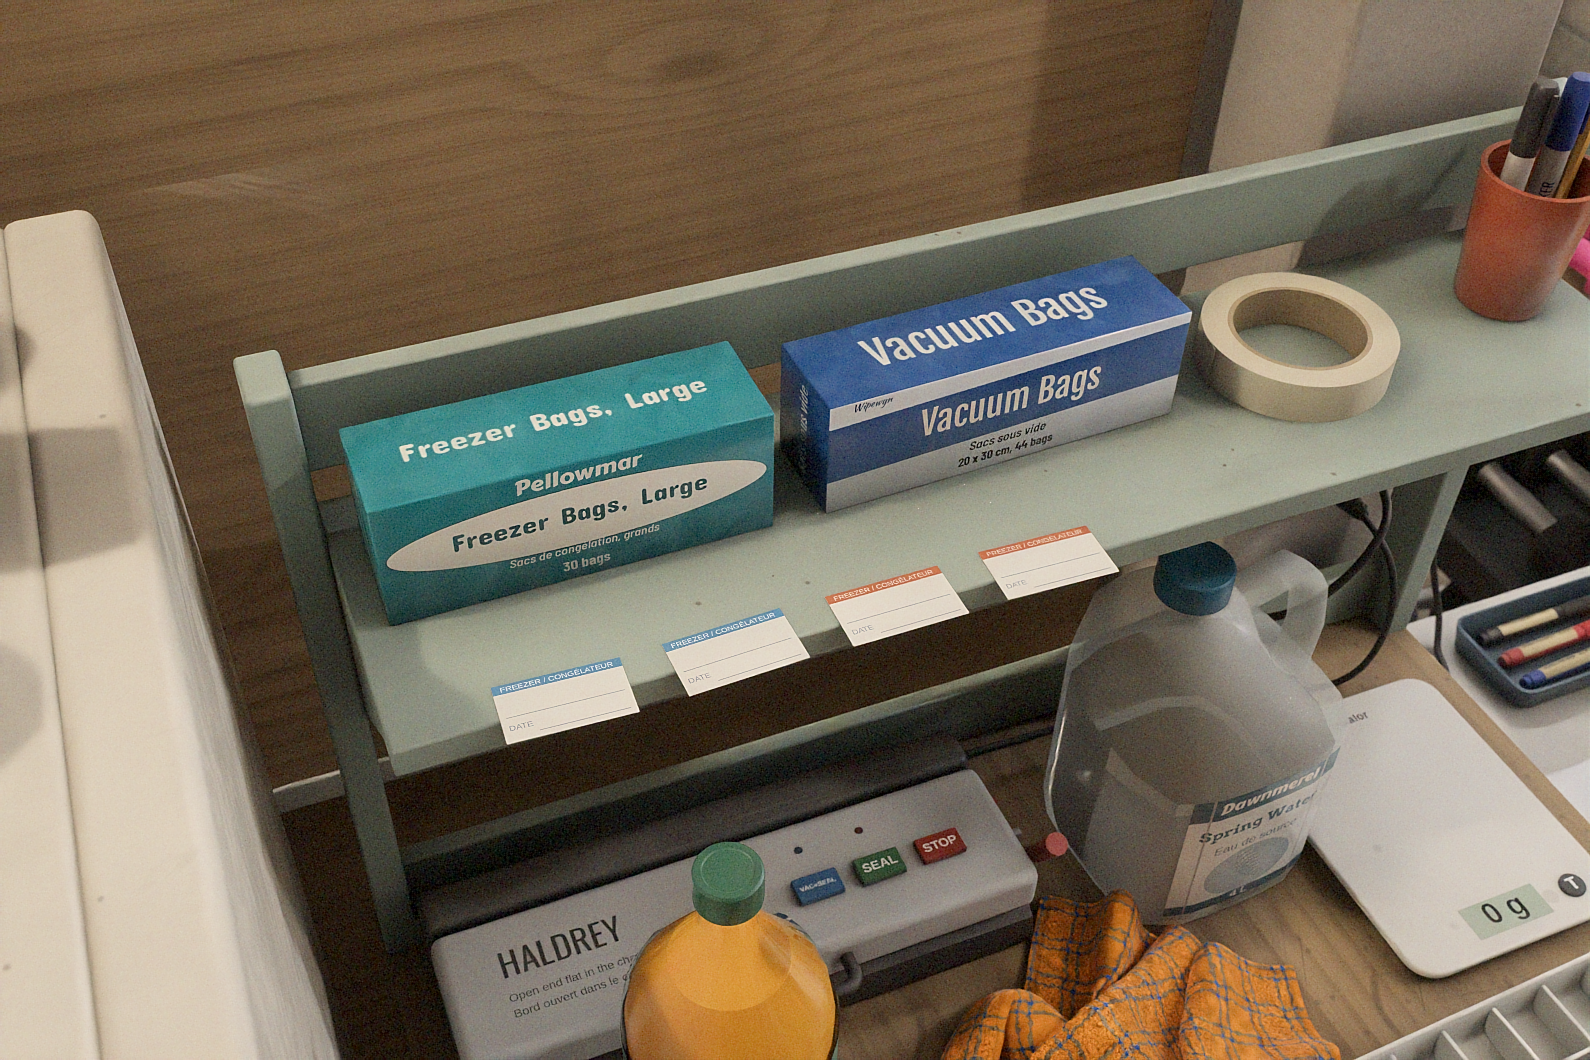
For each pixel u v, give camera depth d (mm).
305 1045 689
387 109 883
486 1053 948
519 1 873
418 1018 1047
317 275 931
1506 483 2017
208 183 872
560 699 773
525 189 946
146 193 862
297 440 795
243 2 819
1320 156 982
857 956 1023
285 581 1062
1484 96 1048
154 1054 457
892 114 1011
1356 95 1004
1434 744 1202
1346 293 984
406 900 1049
